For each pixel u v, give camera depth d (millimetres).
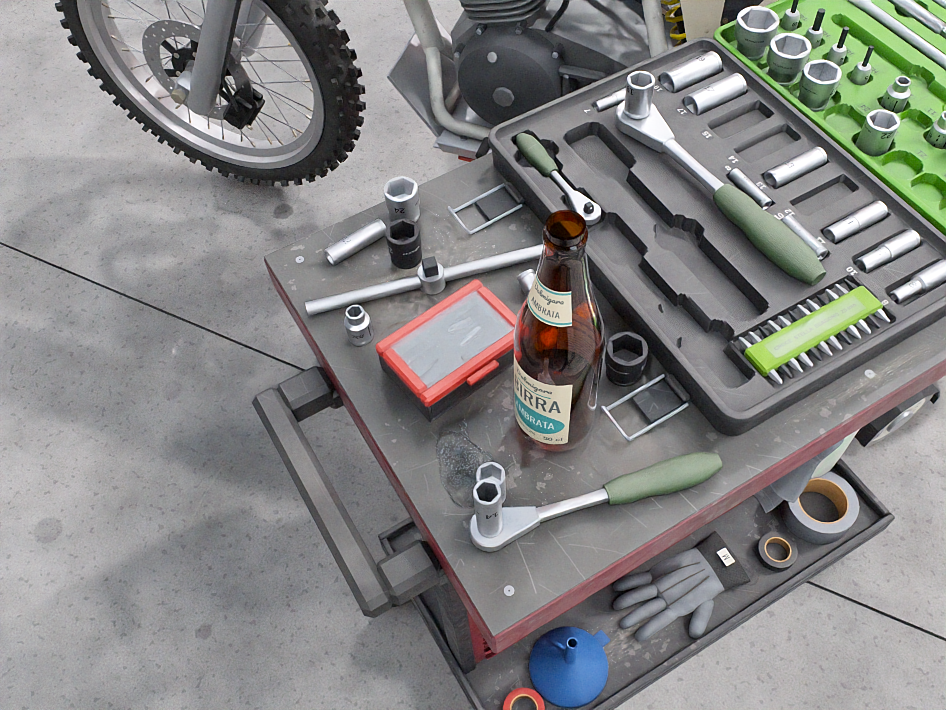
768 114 933
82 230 2161
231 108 1888
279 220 2151
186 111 2132
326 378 848
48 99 2427
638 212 859
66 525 1741
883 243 820
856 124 925
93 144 2323
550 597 689
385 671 1564
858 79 943
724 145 903
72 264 2103
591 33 1485
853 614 1584
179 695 1557
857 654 1546
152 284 2060
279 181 2125
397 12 2568
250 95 1884
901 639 1557
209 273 2071
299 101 2380
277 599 1643
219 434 1837
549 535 717
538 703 1330
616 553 706
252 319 1993
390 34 2516
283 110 2363
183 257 2101
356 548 750
